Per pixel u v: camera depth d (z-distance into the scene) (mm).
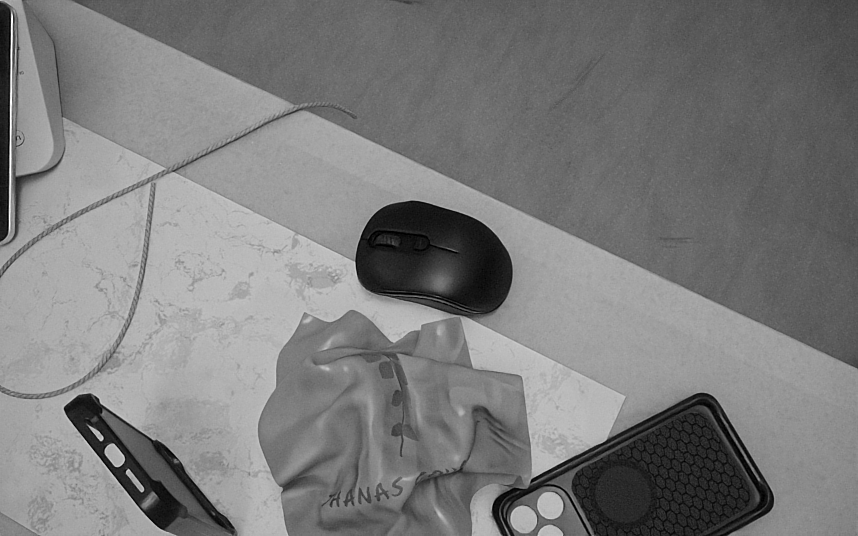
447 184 666
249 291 637
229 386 613
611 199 1498
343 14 1630
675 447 592
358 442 555
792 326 1419
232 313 631
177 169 672
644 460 588
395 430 553
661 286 637
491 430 568
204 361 620
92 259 646
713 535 564
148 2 1643
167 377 616
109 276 642
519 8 1631
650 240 1472
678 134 1539
